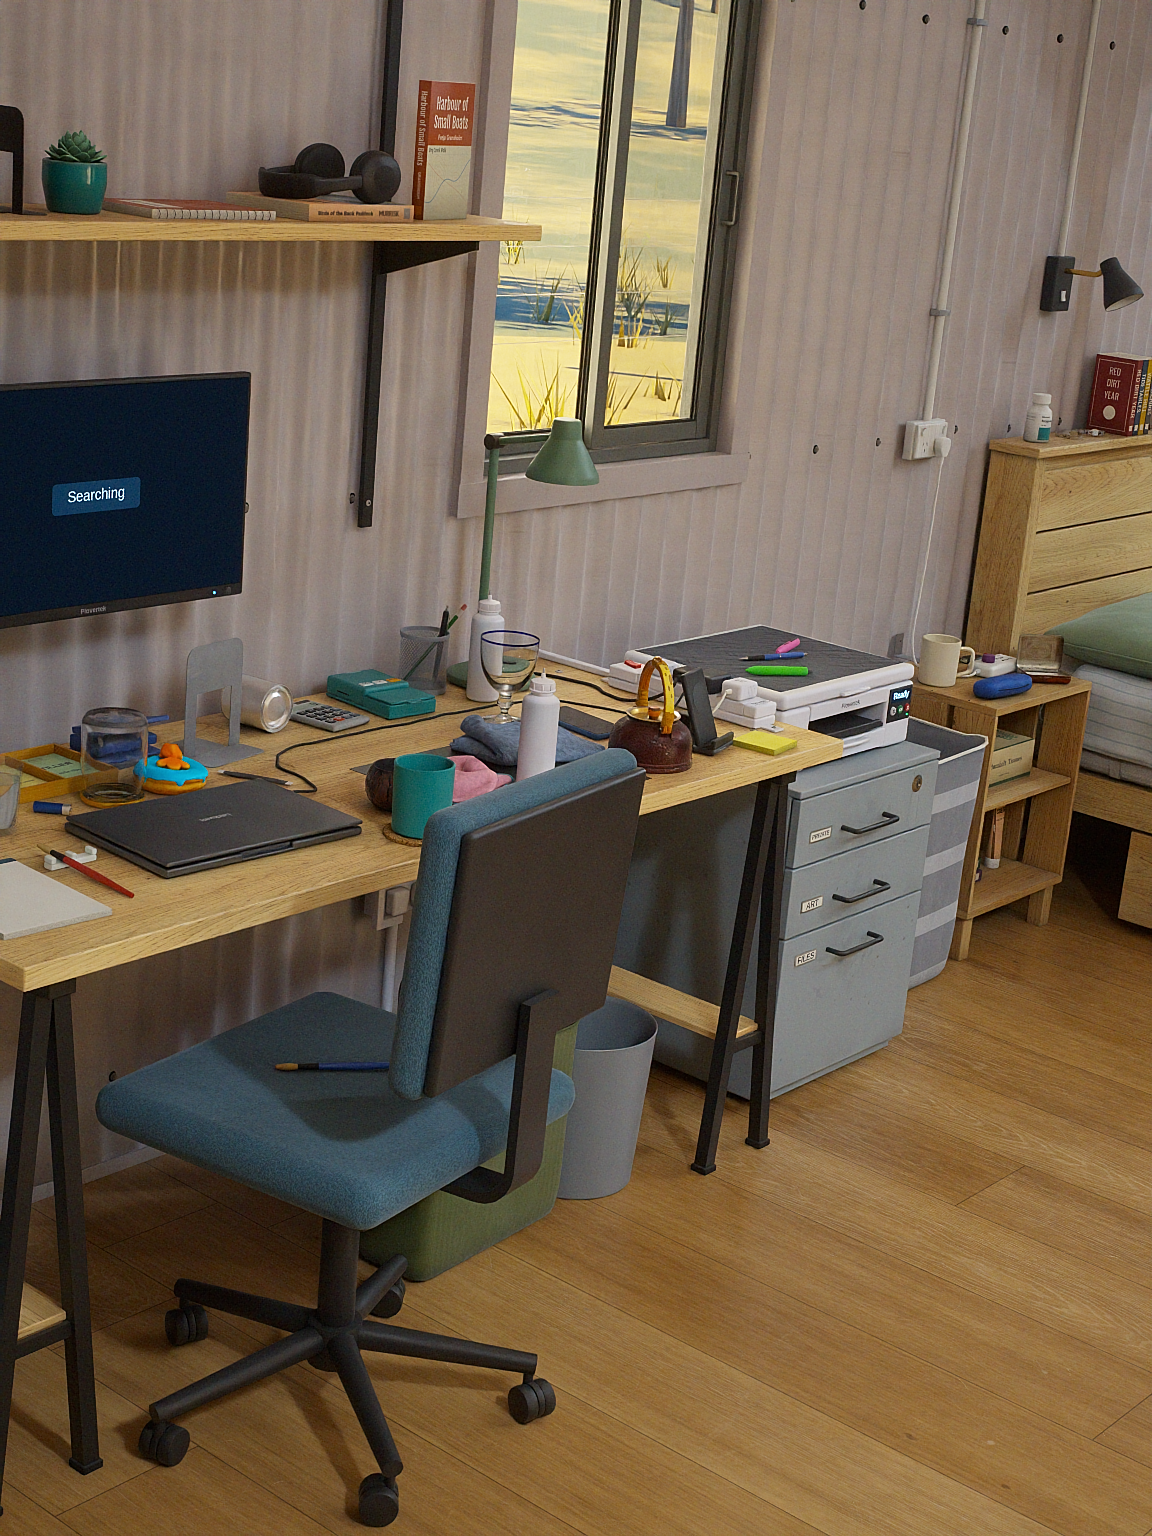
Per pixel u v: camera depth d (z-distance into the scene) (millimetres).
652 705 3872
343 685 3717
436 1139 2864
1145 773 5091
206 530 3305
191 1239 3539
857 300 4709
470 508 3961
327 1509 2919
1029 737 5090
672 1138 4014
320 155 3407
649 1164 3912
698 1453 3106
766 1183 3881
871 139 4609
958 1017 4650
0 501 3025
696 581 4527
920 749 4276
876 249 4690
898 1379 3327
